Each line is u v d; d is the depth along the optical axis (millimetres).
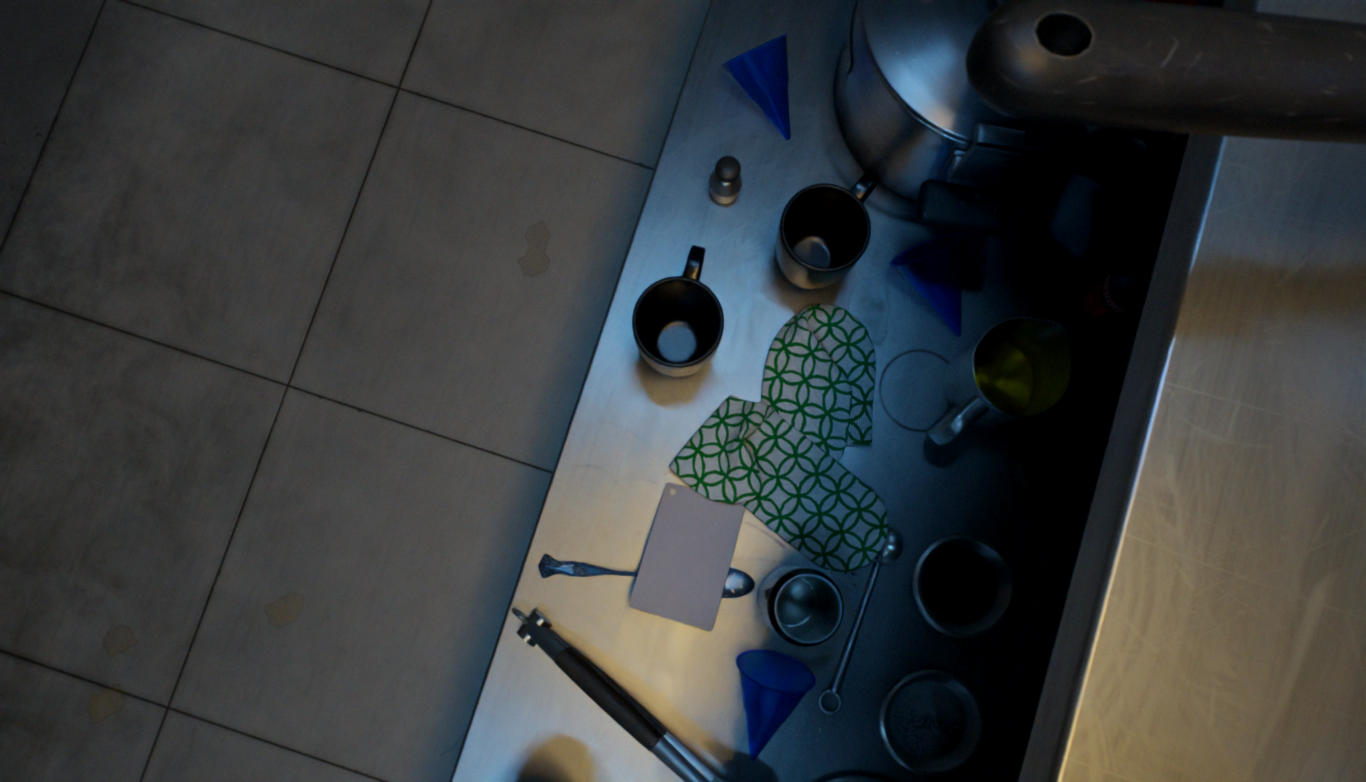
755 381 983
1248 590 317
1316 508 321
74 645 1771
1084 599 327
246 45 1918
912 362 987
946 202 878
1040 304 996
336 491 1811
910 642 952
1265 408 325
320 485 1812
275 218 1875
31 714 1755
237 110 1901
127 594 1783
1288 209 334
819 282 926
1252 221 333
